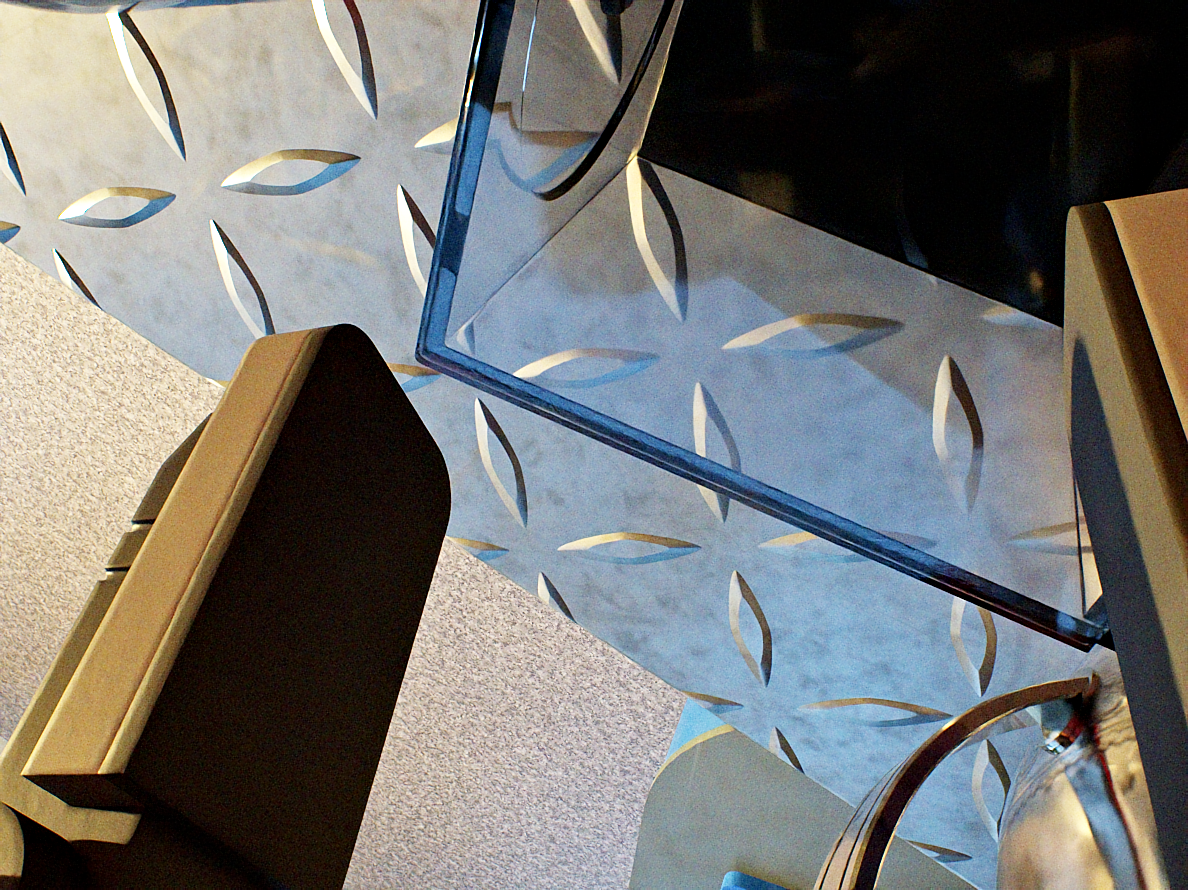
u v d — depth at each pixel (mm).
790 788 573
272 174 196
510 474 217
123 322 230
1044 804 143
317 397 71
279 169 195
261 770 62
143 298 223
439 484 88
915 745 222
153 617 59
